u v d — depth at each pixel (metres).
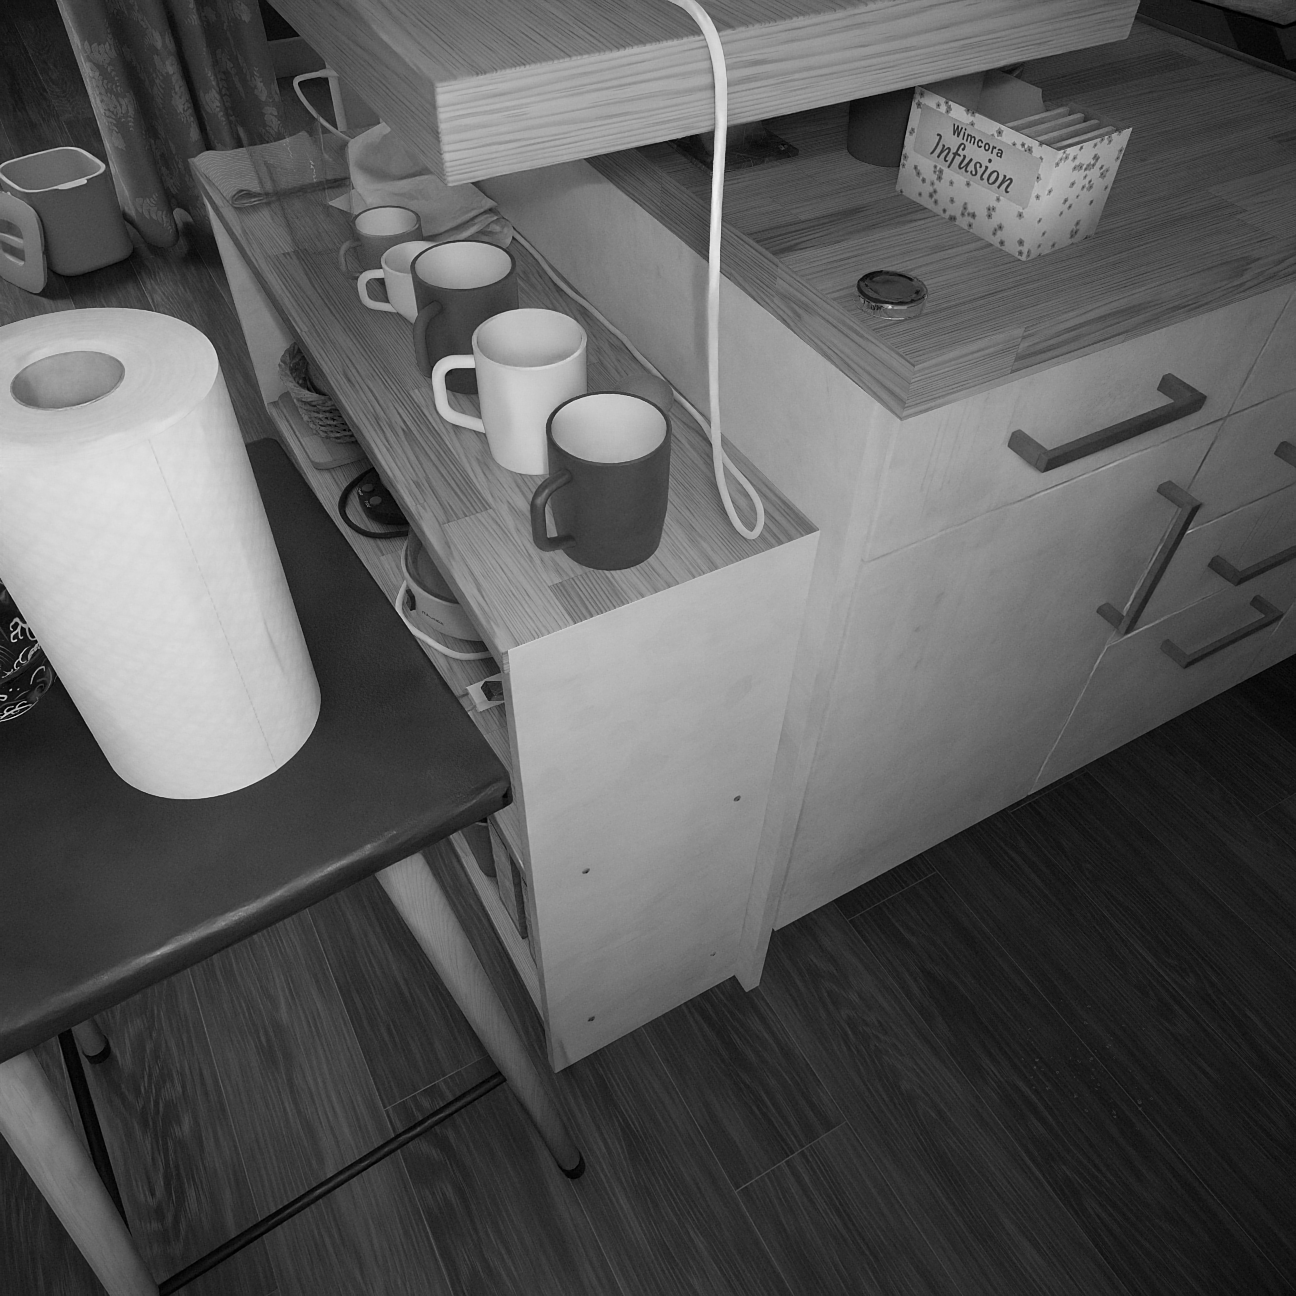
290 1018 1.249
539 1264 1.080
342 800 0.583
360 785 0.591
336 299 0.953
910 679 0.922
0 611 0.632
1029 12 0.512
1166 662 1.236
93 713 0.536
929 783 1.114
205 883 0.546
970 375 0.633
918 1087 1.208
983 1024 1.259
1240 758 1.538
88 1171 0.690
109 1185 0.875
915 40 0.489
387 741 0.612
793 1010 1.266
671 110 0.450
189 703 0.527
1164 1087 1.214
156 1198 1.116
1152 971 1.310
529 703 0.714
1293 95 0.883
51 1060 1.212
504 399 0.733
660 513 0.696
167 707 0.524
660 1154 1.153
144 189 2.357
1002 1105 1.196
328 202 1.074
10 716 0.596
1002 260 0.683
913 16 0.480
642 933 1.069
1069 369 0.722
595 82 0.425
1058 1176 1.147
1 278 2.402
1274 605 1.294
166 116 2.332
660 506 0.691
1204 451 0.911
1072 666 1.095
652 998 1.206
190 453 0.448
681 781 0.895
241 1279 1.067
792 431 0.738
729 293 0.746
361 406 0.841
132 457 0.426
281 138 2.421
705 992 1.279
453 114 0.405
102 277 2.416
